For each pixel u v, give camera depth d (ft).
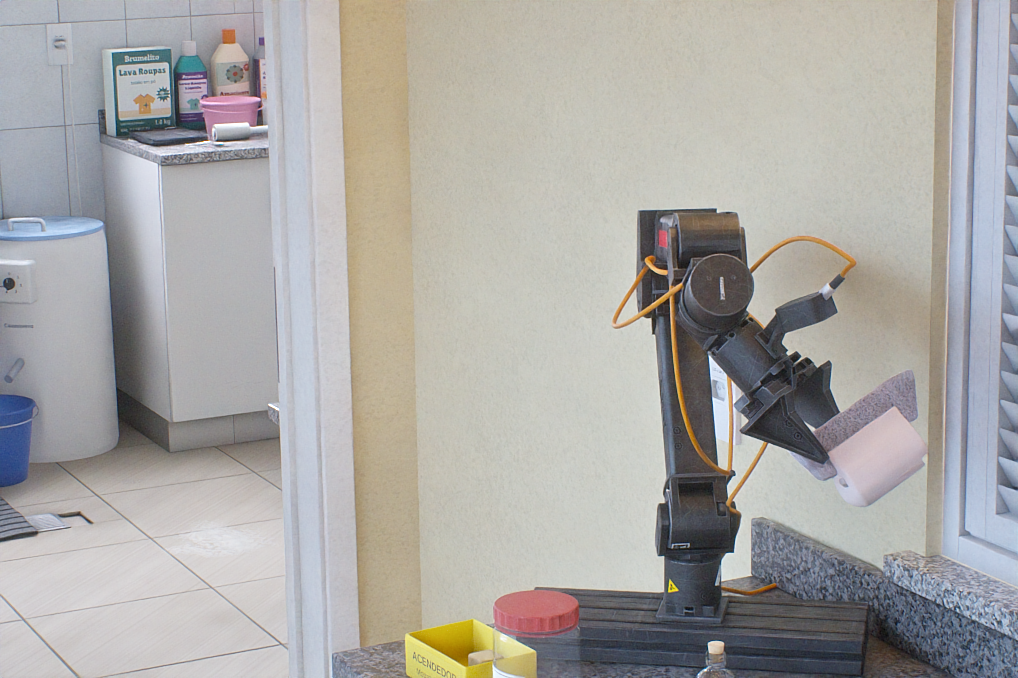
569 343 10.395
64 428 22.094
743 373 7.463
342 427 11.774
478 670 7.733
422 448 11.972
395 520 12.050
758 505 9.128
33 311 21.821
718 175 9.121
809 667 8.011
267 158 22.091
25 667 16.736
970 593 7.794
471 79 10.983
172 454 22.338
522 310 10.775
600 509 10.308
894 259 8.149
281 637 17.246
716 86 9.062
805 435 7.357
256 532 19.823
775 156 8.746
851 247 8.372
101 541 19.652
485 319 11.138
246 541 19.579
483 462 11.336
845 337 8.469
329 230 11.546
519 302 10.794
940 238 7.956
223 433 22.613
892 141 8.083
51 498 20.943
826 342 8.581
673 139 9.395
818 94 8.451
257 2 23.660
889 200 8.137
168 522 20.153
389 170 11.675
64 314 21.896
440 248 11.504
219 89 23.276
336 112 11.449
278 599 18.093
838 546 8.661
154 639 17.252
